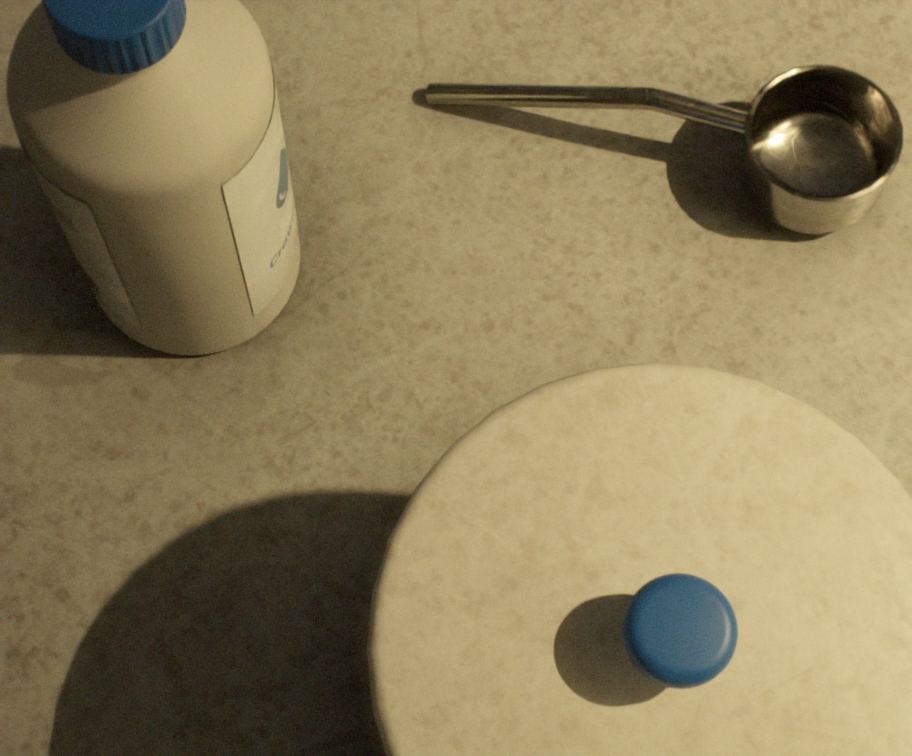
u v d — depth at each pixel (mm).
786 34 632
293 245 565
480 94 604
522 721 421
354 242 599
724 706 423
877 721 423
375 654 426
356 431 576
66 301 590
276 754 539
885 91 624
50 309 588
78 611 553
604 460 444
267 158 489
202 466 570
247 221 503
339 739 541
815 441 447
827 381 585
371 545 562
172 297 529
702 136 617
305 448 573
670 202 607
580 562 435
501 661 426
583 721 421
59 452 571
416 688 423
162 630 551
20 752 537
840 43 631
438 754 418
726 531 438
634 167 612
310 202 604
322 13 631
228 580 557
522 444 445
